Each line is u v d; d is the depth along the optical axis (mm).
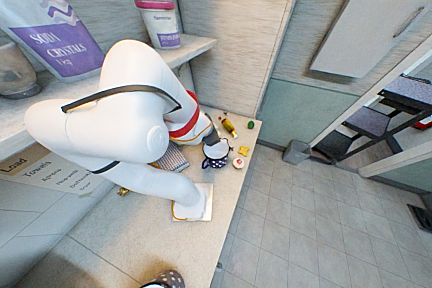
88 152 133
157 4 341
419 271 1104
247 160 675
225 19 531
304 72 1007
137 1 339
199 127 349
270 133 1692
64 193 401
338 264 1106
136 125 123
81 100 116
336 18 725
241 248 1141
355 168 1761
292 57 960
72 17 235
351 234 1254
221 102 904
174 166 559
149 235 449
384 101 1085
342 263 1111
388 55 776
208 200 525
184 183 291
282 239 1200
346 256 1143
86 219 470
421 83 1156
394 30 649
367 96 970
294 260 1108
